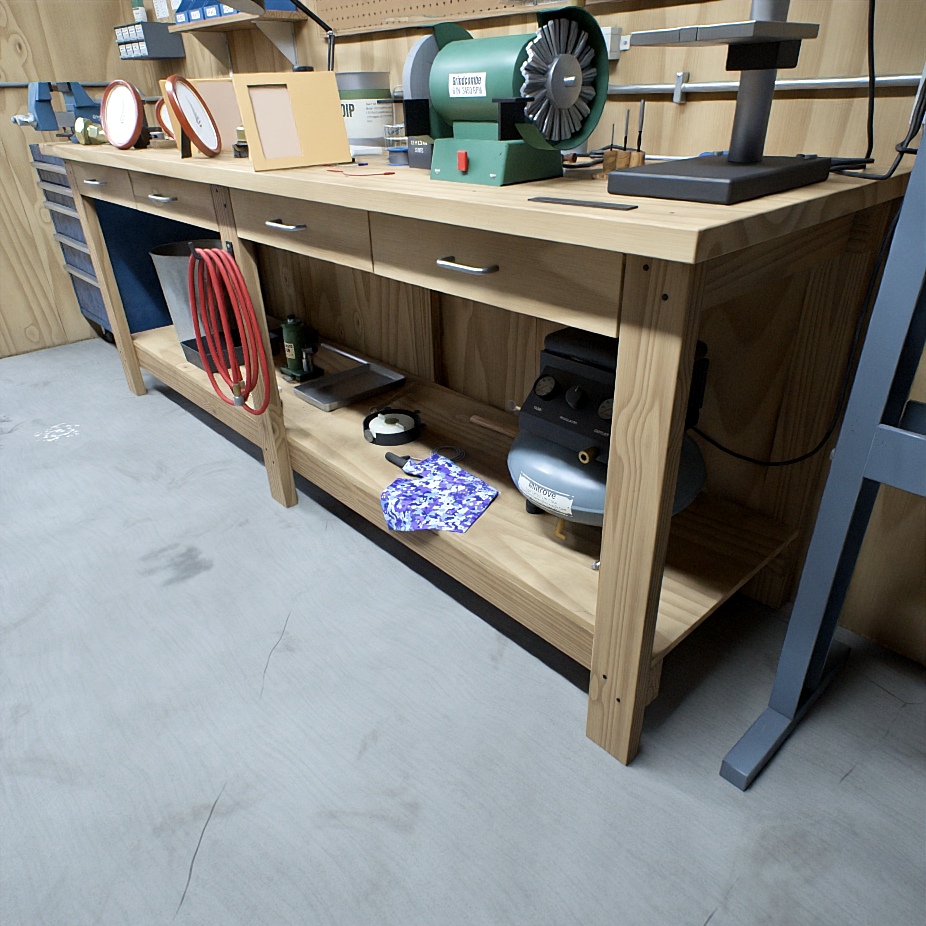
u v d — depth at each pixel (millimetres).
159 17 2747
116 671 1397
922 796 1113
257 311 1663
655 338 828
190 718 1286
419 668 1379
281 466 1863
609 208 815
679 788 1132
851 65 1101
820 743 1203
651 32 822
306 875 1024
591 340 1263
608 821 1085
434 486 1574
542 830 1074
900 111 1075
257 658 1416
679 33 799
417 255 1109
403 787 1146
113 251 2630
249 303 1598
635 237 745
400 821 1093
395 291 2212
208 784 1162
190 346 2372
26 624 1530
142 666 1406
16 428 2445
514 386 1946
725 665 1366
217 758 1207
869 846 1043
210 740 1241
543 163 1071
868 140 1025
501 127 957
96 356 3107
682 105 1320
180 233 2773
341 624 1499
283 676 1371
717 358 1447
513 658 1396
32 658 1437
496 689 1326
